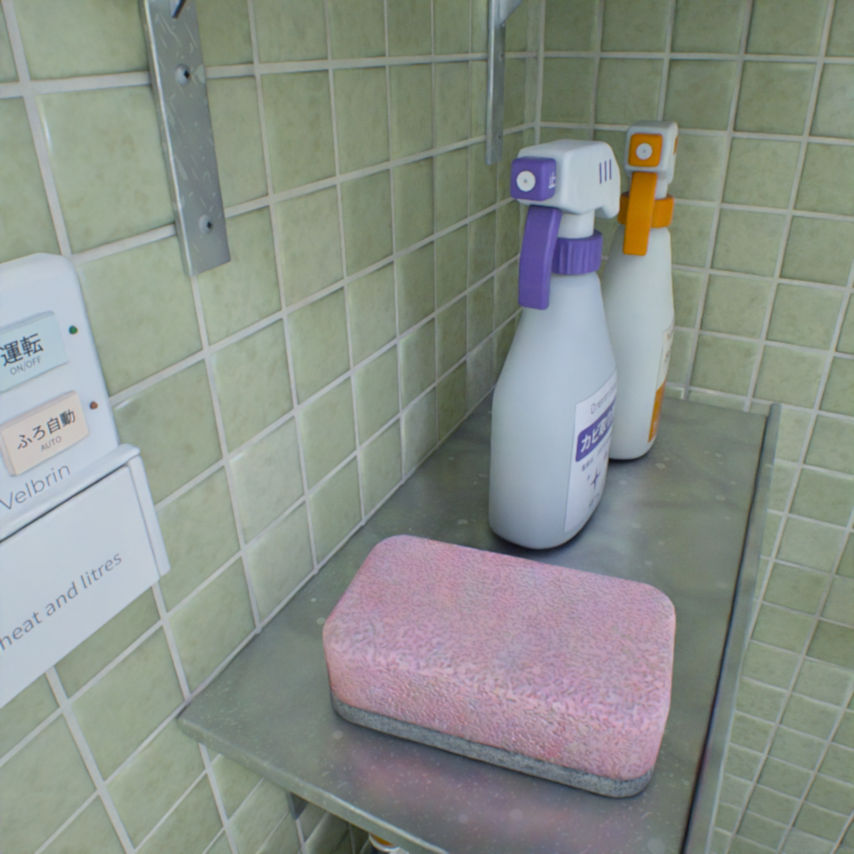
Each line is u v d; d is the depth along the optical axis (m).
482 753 0.275
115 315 0.229
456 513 0.427
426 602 0.296
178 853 0.322
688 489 0.445
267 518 0.332
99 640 0.252
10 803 0.229
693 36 0.463
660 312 0.434
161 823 0.309
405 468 0.461
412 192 0.389
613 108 0.508
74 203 0.207
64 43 0.192
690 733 0.287
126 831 0.288
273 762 0.279
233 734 0.291
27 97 0.188
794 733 0.682
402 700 0.275
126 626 0.263
